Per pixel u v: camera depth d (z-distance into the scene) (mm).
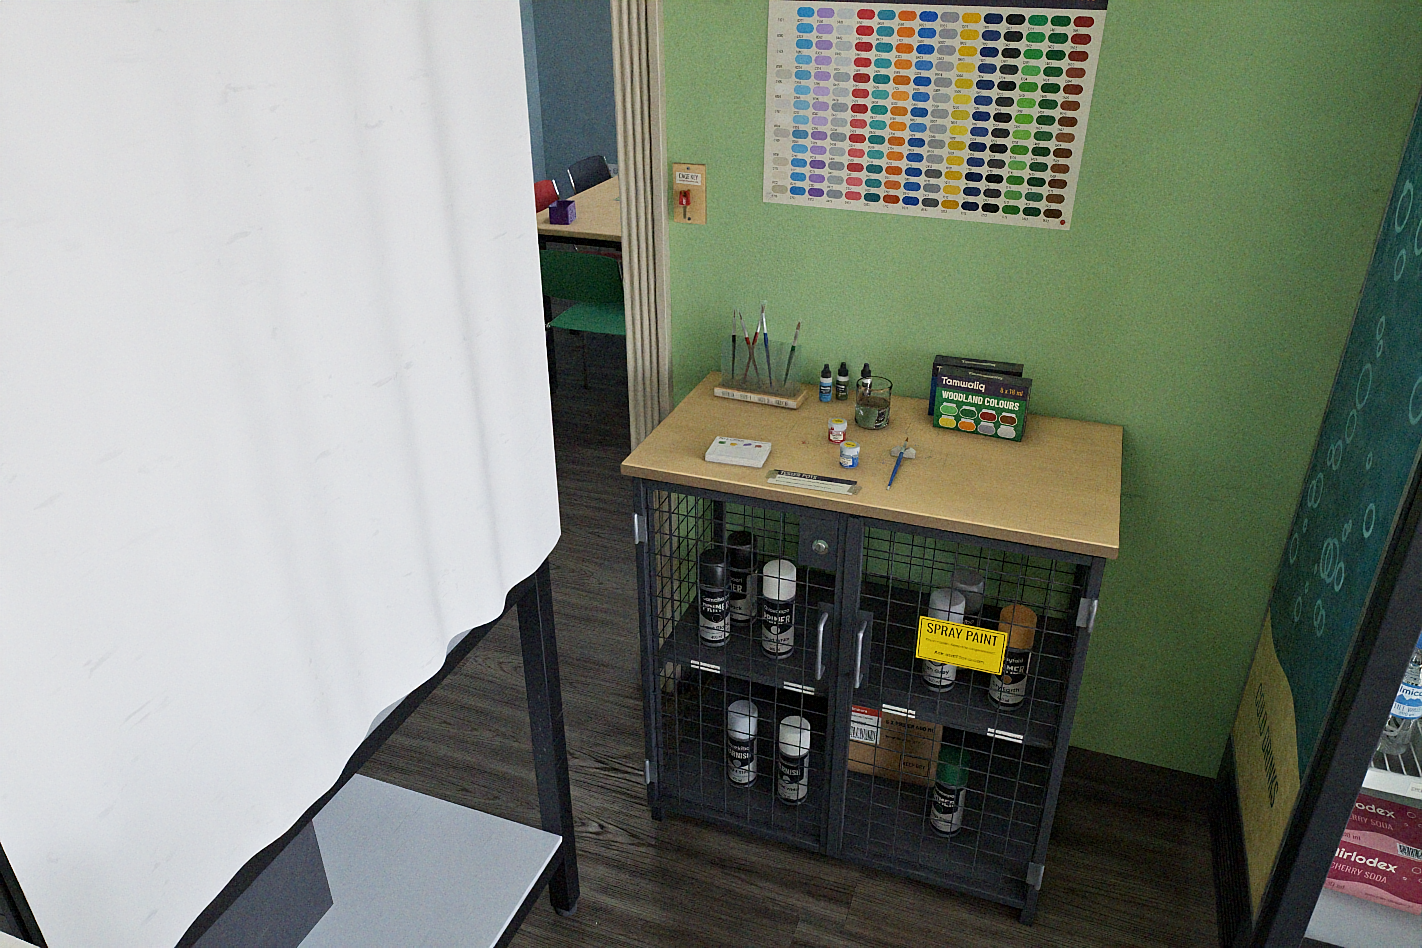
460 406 1331
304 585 1126
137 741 940
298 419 1086
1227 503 2002
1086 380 1992
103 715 897
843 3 1845
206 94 906
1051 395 2029
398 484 1247
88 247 816
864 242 2025
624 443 4024
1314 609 1701
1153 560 2107
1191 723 2241
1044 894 2130
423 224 1206
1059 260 1912
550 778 1911
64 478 830
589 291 3679
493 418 1443
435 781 2424
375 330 1160
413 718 2619
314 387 1106
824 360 2166
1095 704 2305
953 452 1895
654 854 2228
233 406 980
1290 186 1729
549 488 1629
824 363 2169
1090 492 1757
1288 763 1704
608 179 5227
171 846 999
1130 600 2164
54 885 893
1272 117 1695
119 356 858
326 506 1157
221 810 1061
